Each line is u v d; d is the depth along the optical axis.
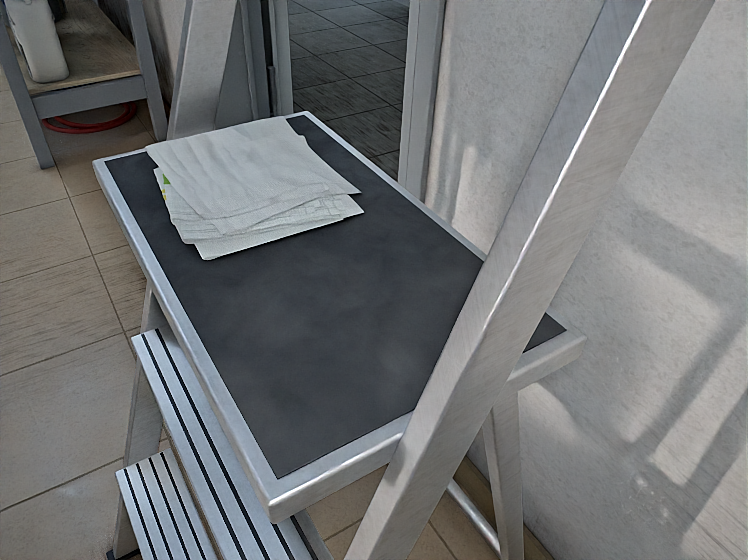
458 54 0.688
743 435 0.526
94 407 1.153
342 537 0.965
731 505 0.563
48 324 1.326
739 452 0.536
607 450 0.694
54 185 1.789
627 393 0.635
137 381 0.727
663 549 0.666
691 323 0.536
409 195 0.501
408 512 0.333
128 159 0.535
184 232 0.425
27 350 1.263
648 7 0.192
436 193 0.825
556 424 0.764
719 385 0.532
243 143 0.520
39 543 0.940
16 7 1.634
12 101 2.262
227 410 0.323
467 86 0.694
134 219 0.463
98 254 1.530
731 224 0.472
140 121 2.149
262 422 0.316
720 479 0.564
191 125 0.570
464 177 0.757
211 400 0.335
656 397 0.601
